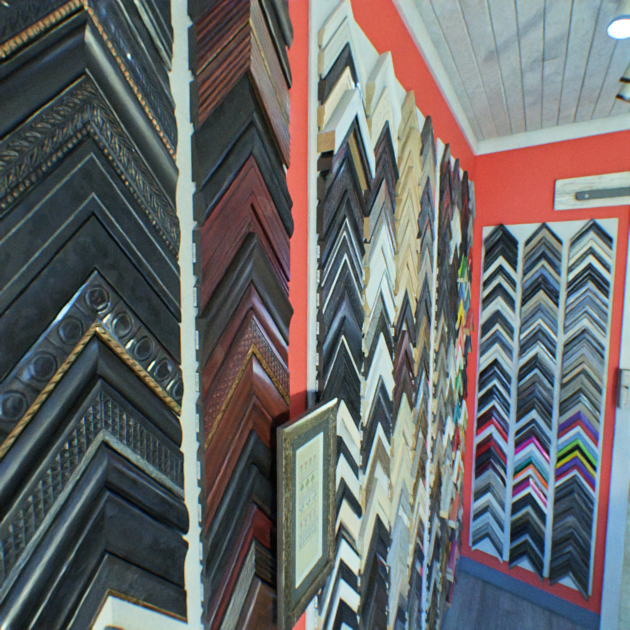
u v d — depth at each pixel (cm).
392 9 115.0
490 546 270.8
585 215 227.1
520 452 253.5
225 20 52.2
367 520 109.4
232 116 54.9
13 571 33.5
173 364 47.1
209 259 51.8
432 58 150.4
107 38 38.7
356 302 94.0
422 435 166.1
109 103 39.4
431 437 181.9
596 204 221.8
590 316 226.4
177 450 48.6
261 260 61.2
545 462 245.2
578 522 236.3
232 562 58.8
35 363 34.0
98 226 38.7
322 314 80.5
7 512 33.1
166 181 46.0
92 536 39.7
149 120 42.7
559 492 241.8
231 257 55.7
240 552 61.0
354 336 94.7
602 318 223.0
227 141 53.0
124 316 41.0
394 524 131.6
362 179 94.1
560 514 242.9
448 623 242.0
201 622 56.0
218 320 54.2
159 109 43.9
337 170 82.8
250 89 58.6
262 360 62.9
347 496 94.1
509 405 255.9
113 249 40.2
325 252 80.7
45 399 36.1
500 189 253.6
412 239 133.0
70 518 36.8
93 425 39.1
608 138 218.5
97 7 37.5
